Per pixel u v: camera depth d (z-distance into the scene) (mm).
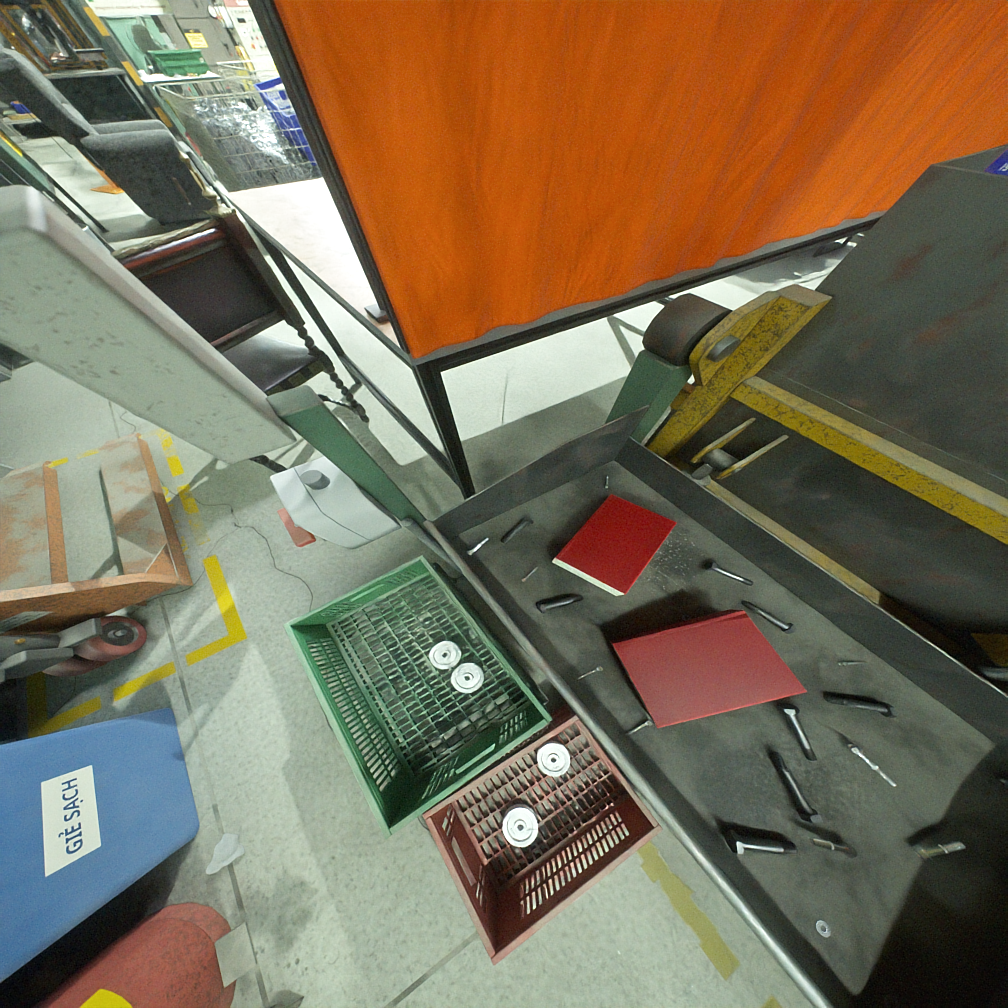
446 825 758
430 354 552
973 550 474
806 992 247
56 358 157
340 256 737
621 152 414
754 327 468
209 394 206
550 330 657
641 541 543
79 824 658
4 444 1568
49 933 549
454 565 990
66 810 656
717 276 777
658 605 529
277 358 1164
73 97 3359
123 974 607
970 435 402
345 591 1156
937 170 307
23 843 587
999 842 378
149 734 871
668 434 734
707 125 437
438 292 454
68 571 1210
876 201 787
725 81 401
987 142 804
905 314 380
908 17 441
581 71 332
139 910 754
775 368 521
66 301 142
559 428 1578
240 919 745
